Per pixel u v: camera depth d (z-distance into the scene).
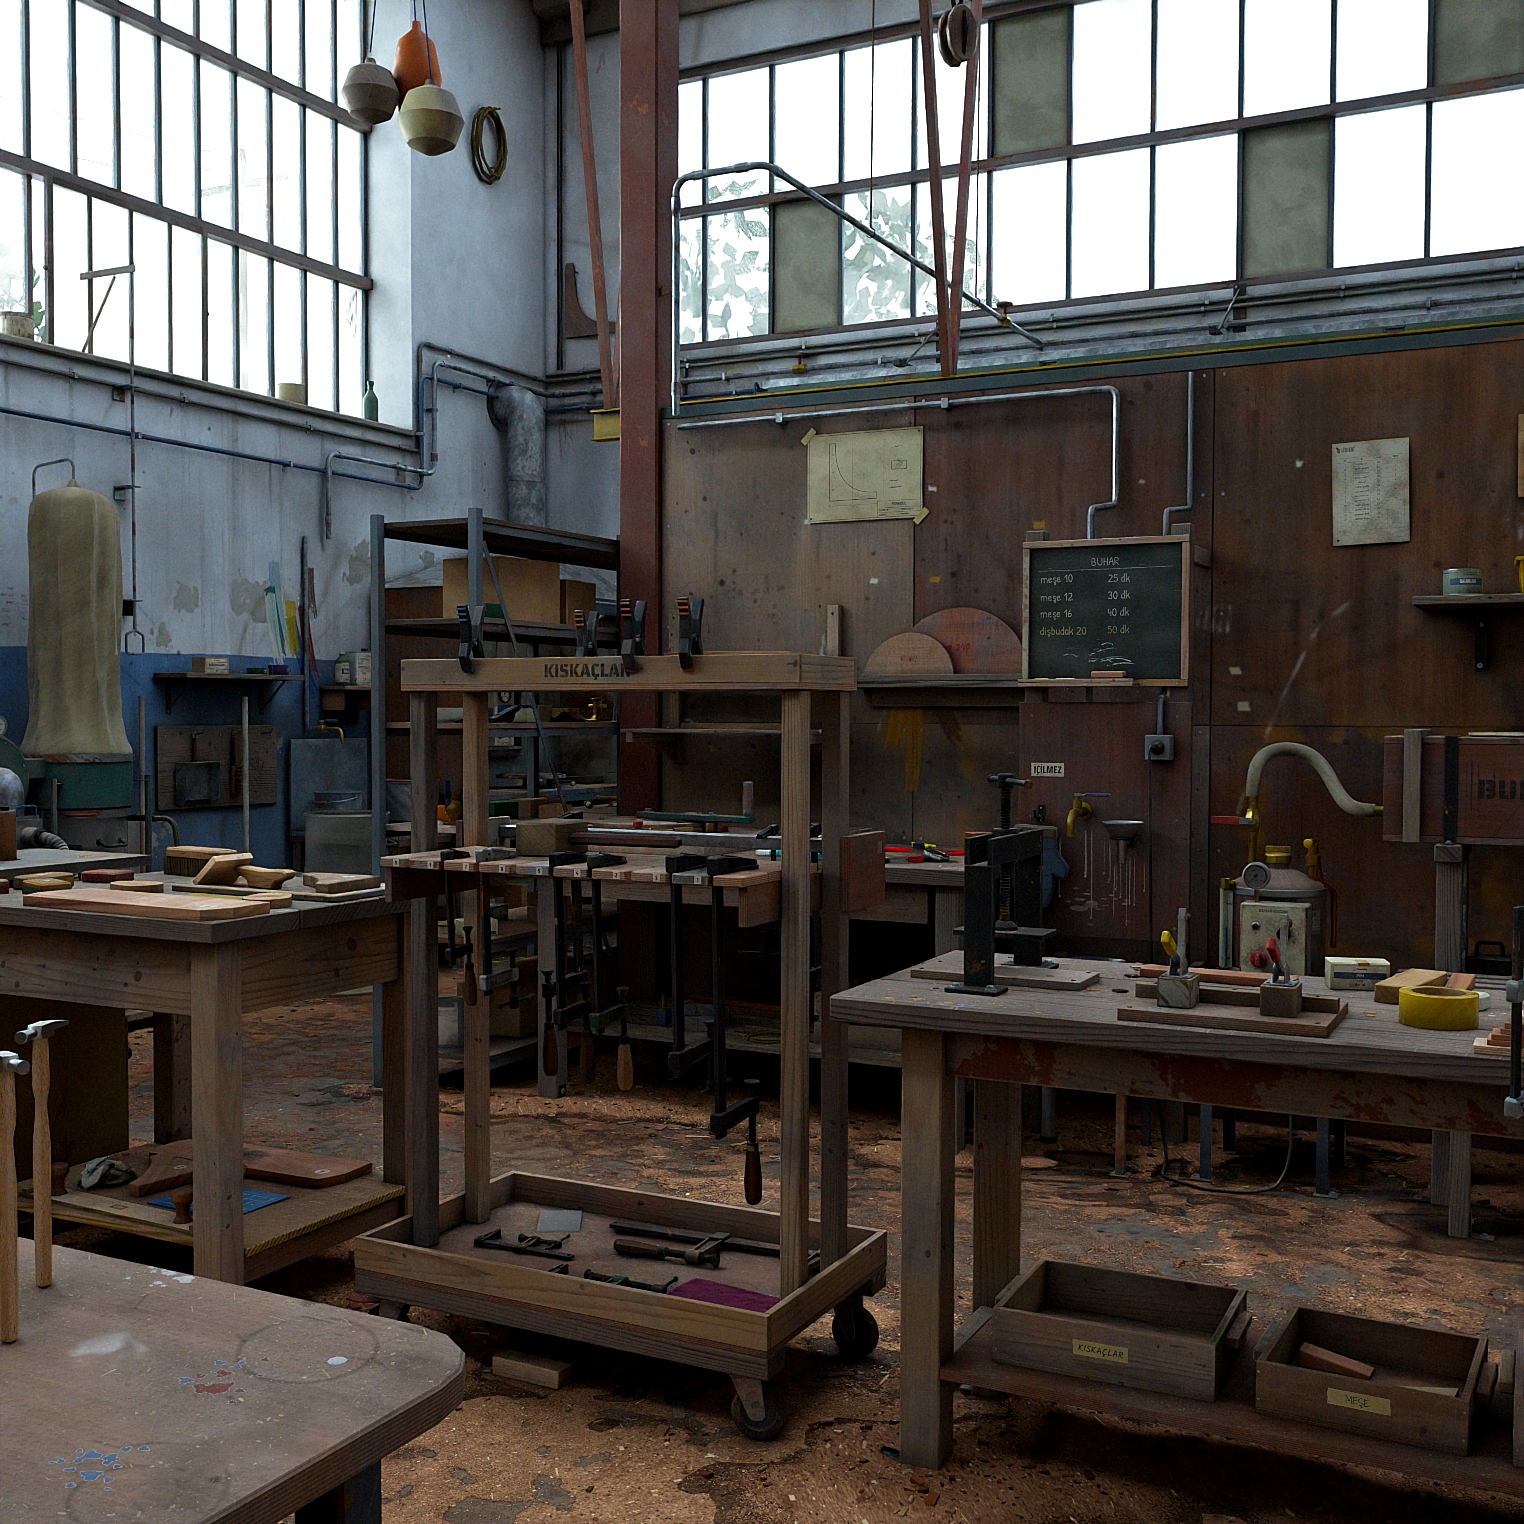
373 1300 3.195
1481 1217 4.083
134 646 7.017
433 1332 1.318
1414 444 4.678
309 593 7.959
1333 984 2.721
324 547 8.047
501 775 8.753
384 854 5.419
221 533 7.447
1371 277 7.570
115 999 3.295
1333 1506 2.565
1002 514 5.250
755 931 5.707
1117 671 4.685
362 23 8.660
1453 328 6.035
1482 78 7.429
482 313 9.141
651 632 5.830
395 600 8.275
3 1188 1.286
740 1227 3.352
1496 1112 2.291
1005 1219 2.976
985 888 2.685
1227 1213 4.111
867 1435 2.806
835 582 5.527
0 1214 1.287
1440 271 7.434
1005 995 2.658
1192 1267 3.711
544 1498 2.616
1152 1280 2.843
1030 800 4.871
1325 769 4.493
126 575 6.973
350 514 8.210
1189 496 4.947
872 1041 4.934
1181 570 4.650
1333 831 4.812
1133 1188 4.325
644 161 5.786
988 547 5.274
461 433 8.993
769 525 5.635
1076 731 4.800
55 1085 3.855
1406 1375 2.621
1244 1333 2.641
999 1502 2.581
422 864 3.083
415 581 8.366
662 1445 2.805
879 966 5.493
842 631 5.520
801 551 5.582
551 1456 2.763
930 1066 2.659
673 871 2.840
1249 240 7.920
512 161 9.364
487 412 9.198
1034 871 2.915
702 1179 4.398
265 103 8.077
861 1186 4.337
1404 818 4.175
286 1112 5.118
